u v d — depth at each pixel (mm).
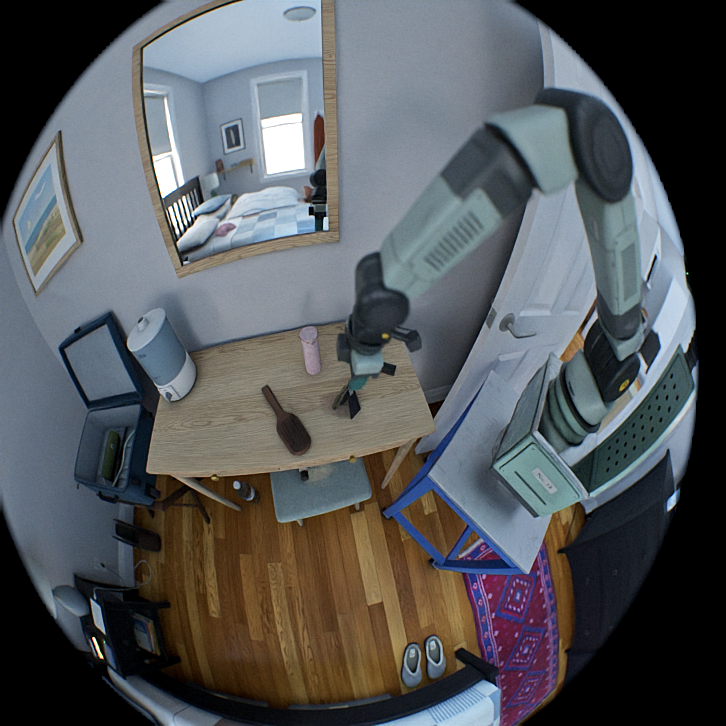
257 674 503
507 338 607
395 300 251
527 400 409
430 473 488
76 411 651
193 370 672
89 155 163
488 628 577
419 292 245
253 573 889
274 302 736
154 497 624
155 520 966
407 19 148
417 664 530
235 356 745
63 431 511
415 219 197
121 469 656
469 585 780
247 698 363
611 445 175
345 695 450
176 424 590
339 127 398
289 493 764
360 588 861
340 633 711
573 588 417
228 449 555
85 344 523
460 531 984
